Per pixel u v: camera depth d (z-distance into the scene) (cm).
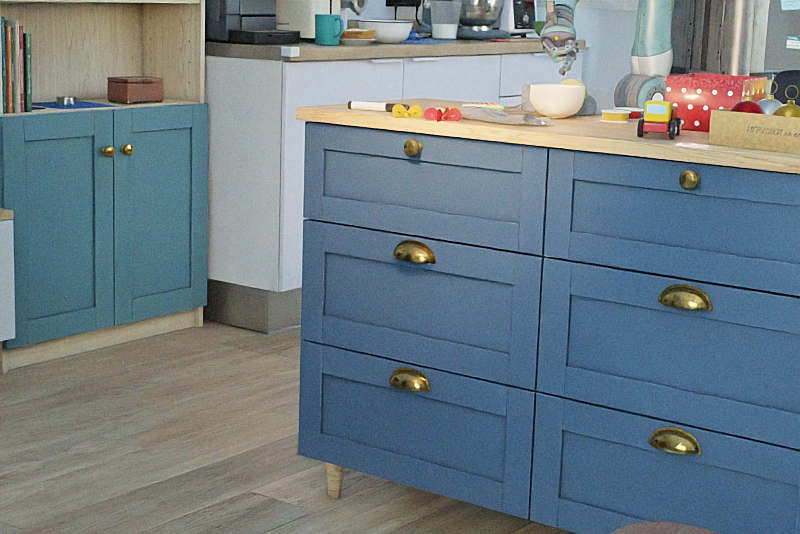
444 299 288.4
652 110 259.8
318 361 309.4
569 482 276.7
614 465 270.2
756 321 248.7
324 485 328.0
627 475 268.9
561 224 269.1
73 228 421.1
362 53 469.8
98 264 429.7
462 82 521.2
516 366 279.3
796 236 243.2
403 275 293.7
